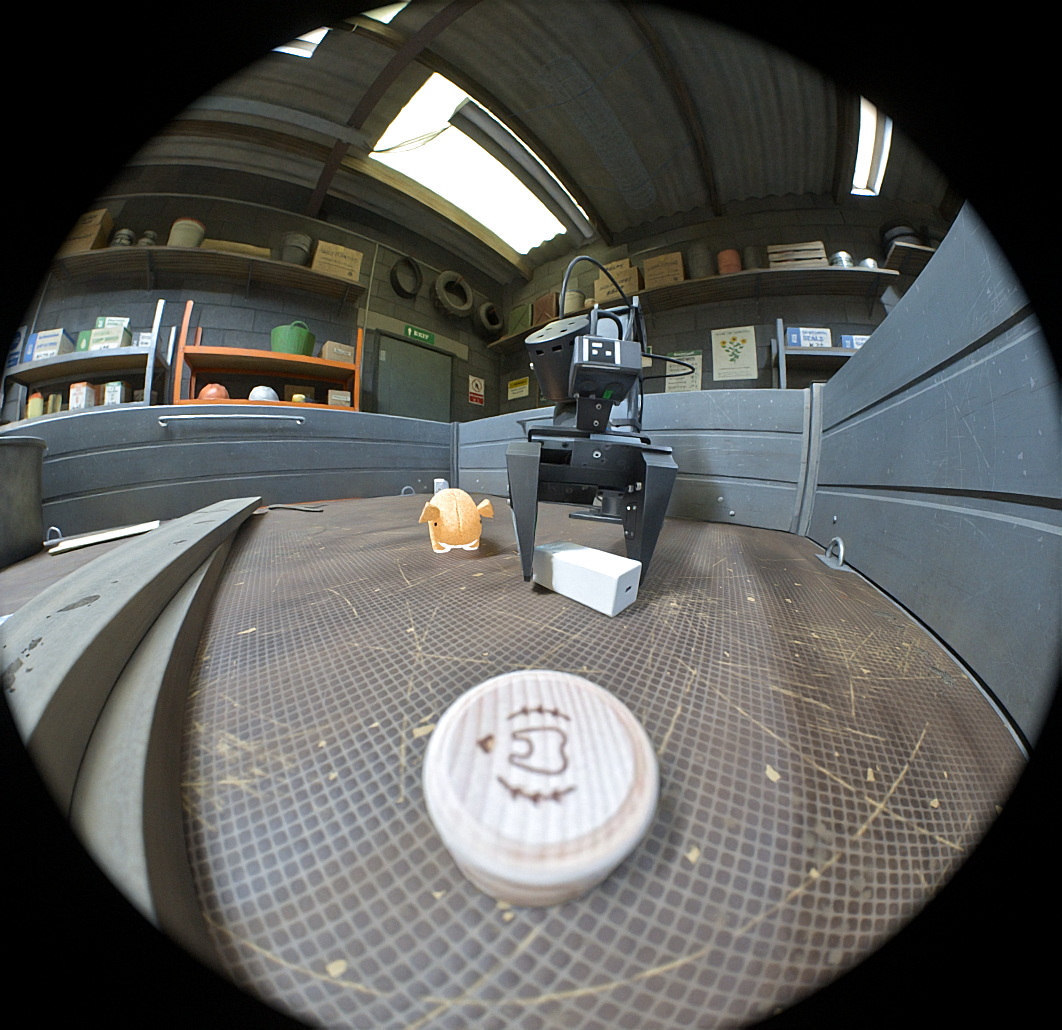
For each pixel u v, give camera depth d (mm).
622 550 309
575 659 120
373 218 1495
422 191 1335
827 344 989
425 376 2415
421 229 1831
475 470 1078
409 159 998
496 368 3119
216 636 99
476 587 199
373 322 1882
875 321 819
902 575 129
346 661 106
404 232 1763
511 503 225
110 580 55
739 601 172
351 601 163
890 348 126
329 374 1653
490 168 1195
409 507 638
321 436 715
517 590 196
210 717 55
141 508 338
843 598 156
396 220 1646
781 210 917
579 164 1123
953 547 72
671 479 172
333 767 57
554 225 1844
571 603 178
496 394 3206
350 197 1233
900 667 70
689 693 94
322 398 1745
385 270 1790
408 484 995
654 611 165
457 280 2218
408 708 86
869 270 596
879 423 173
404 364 2216
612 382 151
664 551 307
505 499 876
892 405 146
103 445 225
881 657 82
